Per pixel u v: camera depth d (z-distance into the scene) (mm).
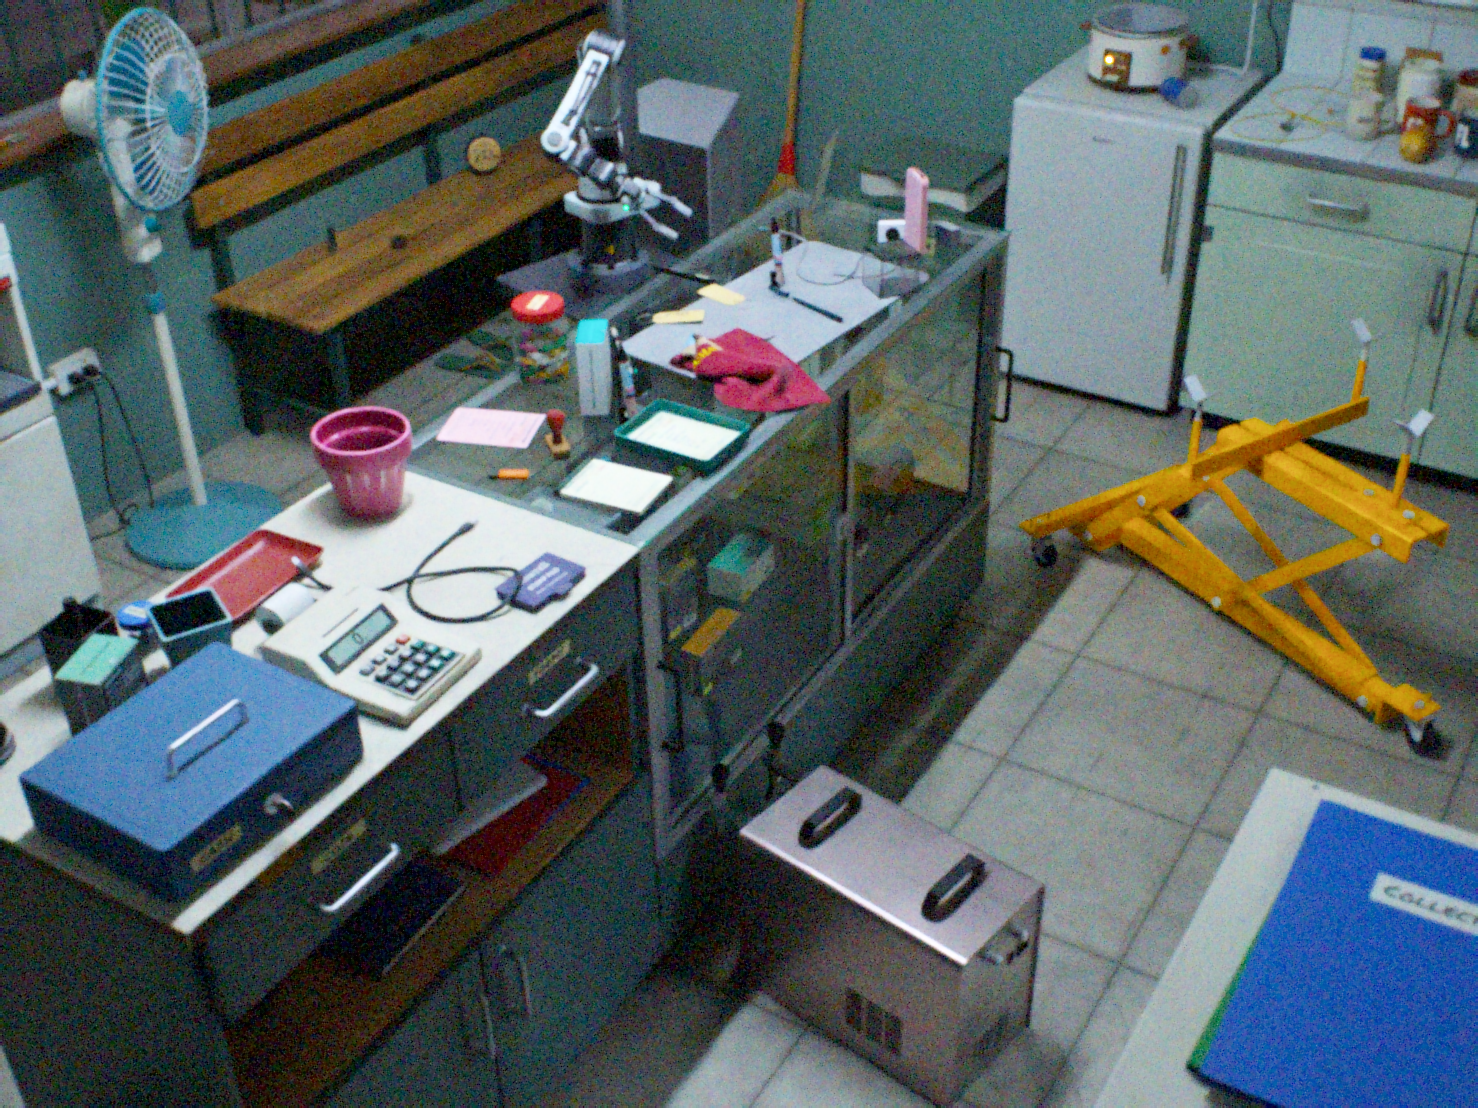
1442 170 3859
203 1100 2041
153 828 1836
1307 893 1351
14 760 2058
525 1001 2441
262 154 4386
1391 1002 1257
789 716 3071
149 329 4224
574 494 2533
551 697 2342
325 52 4478
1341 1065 1210
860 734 3502
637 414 2711
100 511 4249
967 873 2636
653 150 4301
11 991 2197
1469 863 1376
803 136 5341
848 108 5208
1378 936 1312
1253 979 1277
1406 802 3306
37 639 3747
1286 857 1407
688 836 2843
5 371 3571
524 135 5300
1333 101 4257
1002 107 4940
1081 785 3361
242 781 1898
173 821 1844
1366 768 3391
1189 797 3328
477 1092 2469
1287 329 4211
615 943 2722
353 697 2116
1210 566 3687
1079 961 2978
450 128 4990
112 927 1937
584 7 5262
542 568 2361
